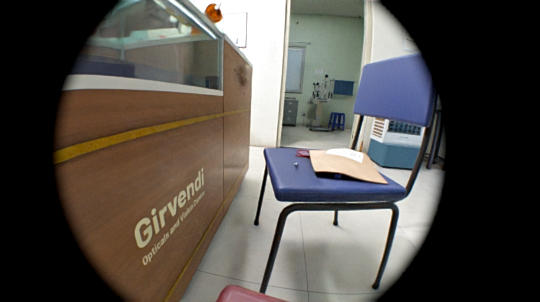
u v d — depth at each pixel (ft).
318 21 13.772
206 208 2.025
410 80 1.433
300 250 2.475
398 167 6.039
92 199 0.675
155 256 1.130
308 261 2.280
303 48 14.729
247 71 3.526
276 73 7.170
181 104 1.333
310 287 1.899
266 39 6.872
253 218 3.178
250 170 5.366
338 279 1.981
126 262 0.864
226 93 2.359
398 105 1.591
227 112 2.449
